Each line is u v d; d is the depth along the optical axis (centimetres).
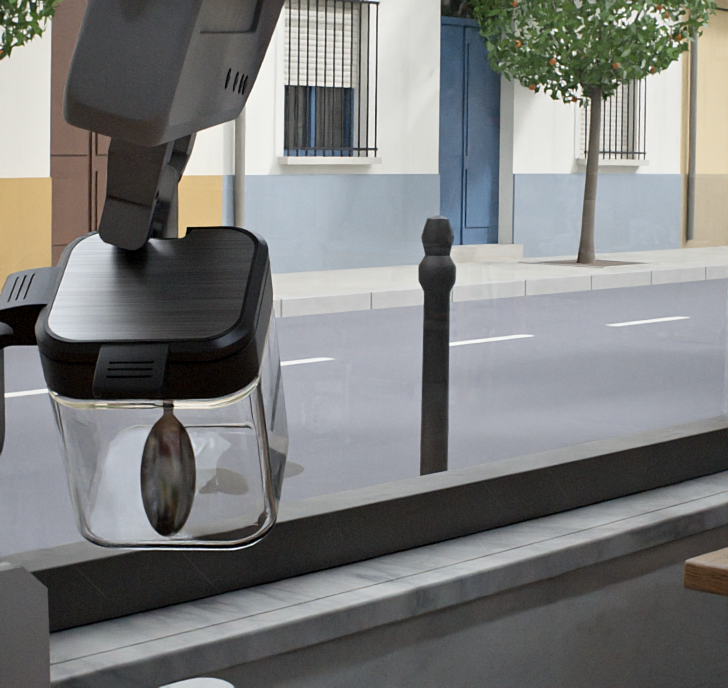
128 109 60.8
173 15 60.5
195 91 65.6
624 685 184.6
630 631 184.6
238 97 77.2
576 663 177.6
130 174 68.4
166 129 61.9
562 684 176.1
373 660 154.4
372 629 154.0
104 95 60.7
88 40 60.6
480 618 165.2
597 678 180.7
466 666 164.2
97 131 61.6
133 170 68.2
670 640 190.7
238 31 73.8
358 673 153.0
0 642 84.5
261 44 78.6
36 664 86.3
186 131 66.6
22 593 85.4
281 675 145.9
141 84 60.6
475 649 165.0
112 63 60.6
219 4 67.1
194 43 62.6
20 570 85.2
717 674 199.0
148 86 60.6
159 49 60.5
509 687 169.5
